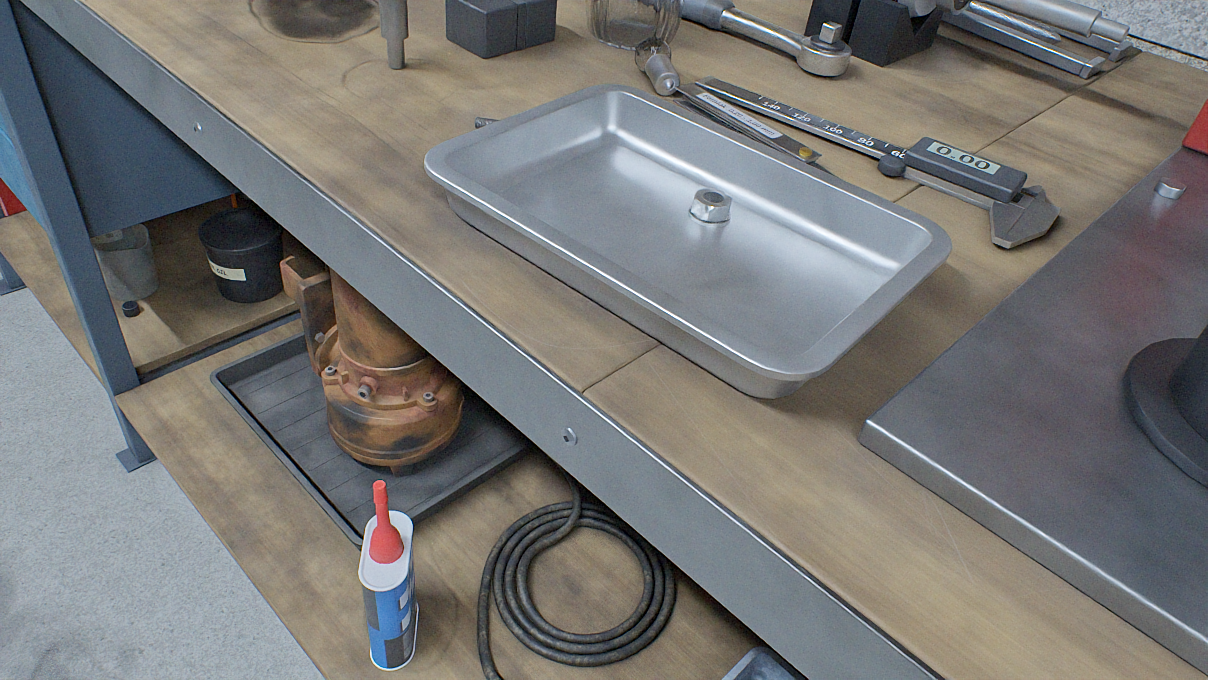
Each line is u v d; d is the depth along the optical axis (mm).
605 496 316
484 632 1024
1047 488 273
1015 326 340
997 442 288
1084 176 479
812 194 391
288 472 1197
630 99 439
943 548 266
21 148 1014
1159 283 376
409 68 502
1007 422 296
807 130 482
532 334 326
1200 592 247
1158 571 252
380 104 462
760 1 661
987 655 238
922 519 274
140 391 1287
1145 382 311
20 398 1461
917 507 278
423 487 1195
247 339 1425
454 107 468
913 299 369
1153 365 319
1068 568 257
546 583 1099
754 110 504
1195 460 282
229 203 1700
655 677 1015
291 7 557
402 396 1140
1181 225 420
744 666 983
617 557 1141
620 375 313
